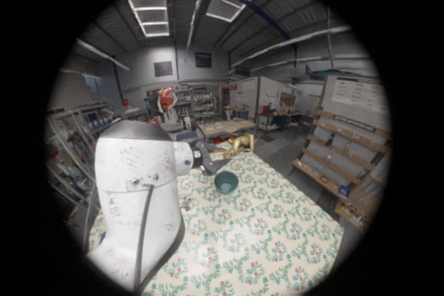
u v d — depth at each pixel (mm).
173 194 82
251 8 1623
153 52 4006
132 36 2257
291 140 2856
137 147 55
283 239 234
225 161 281
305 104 4506
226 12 2110
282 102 3623
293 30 2209
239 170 690
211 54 5755
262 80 2722
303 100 4549
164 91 1825
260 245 238
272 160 1990
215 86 5568
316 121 991
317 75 2877
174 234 64
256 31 3214
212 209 424
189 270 161
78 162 450
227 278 139
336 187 694
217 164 247
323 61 2426
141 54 3688
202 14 2205
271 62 5629
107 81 3288
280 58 4783
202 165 220
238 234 298
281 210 365
